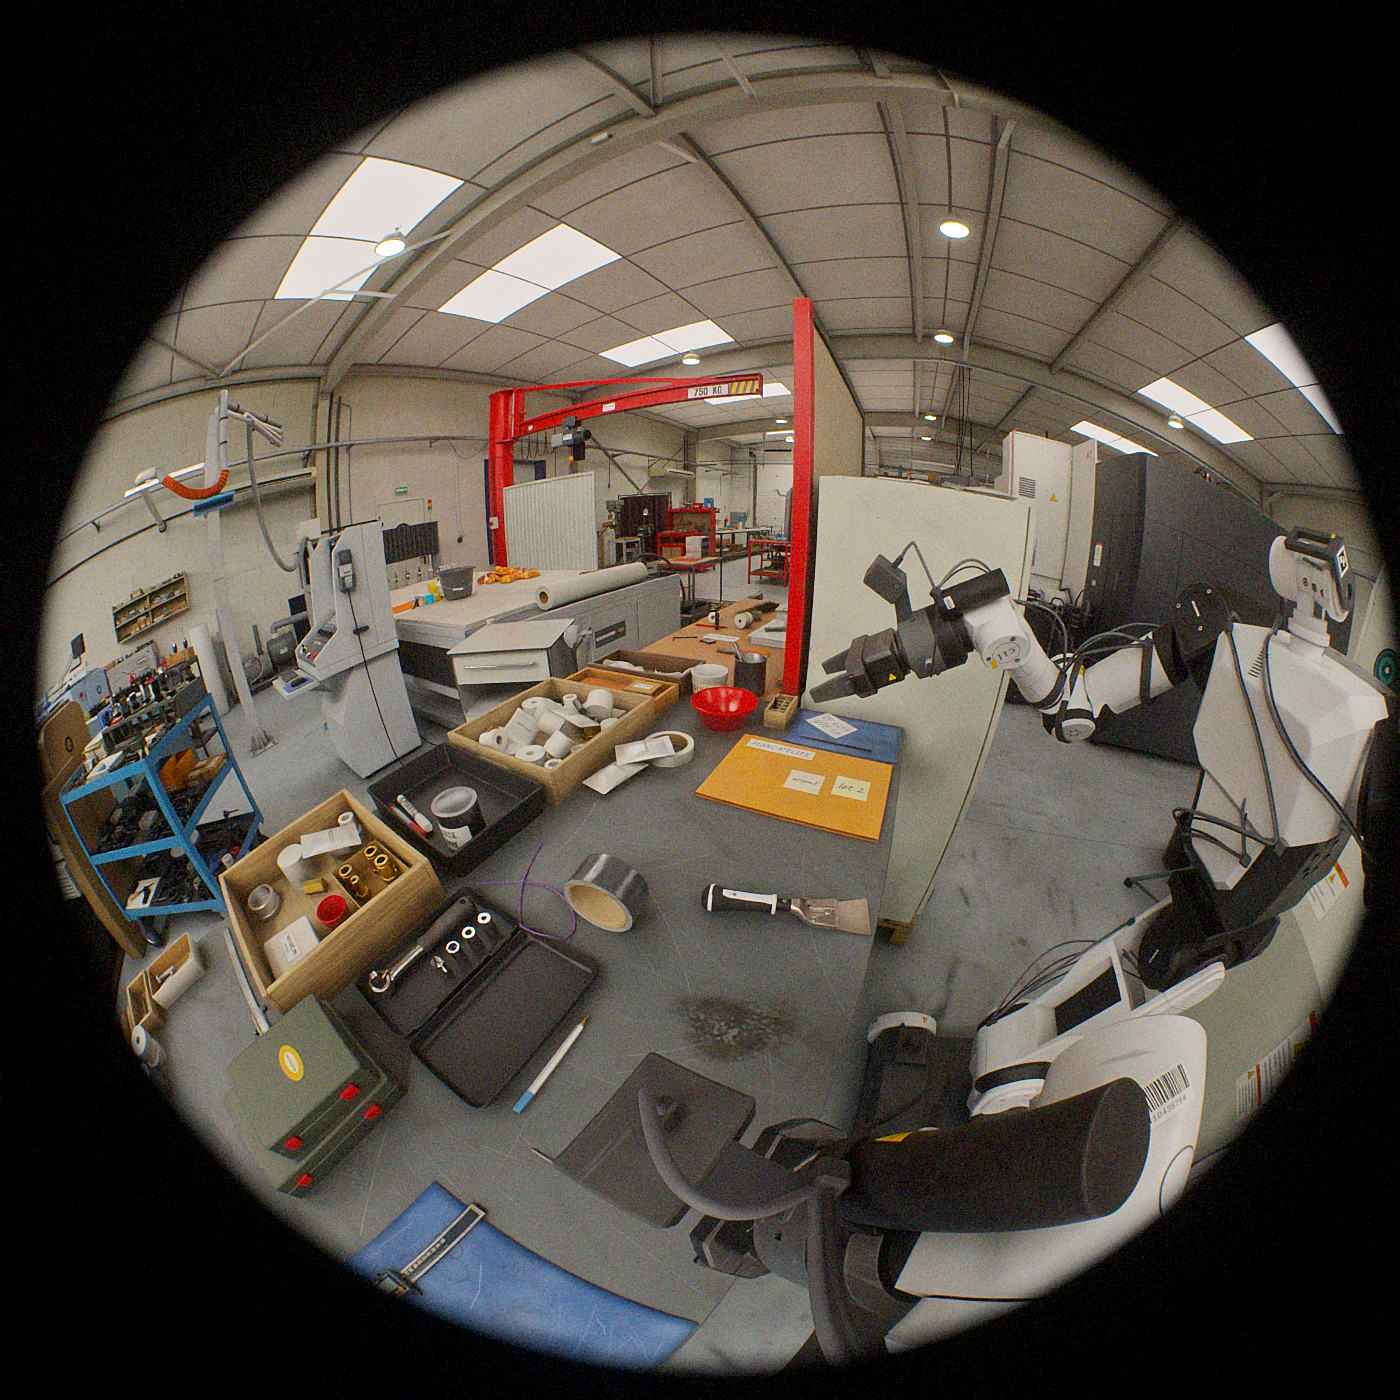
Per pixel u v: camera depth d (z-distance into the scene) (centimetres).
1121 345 237.4
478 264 234.4
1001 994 101.5
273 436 189.6
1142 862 137.9
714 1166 8.3
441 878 52.8
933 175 113.6
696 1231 9.6
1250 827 16.0
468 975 37.5
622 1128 9.5
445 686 249.4
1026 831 176.5
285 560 372.5
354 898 44.1
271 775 192.0
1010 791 208.3
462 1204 12.7
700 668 114.7
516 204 134.2
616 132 82.6
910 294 364.4
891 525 83.2
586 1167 7.7
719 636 165.8
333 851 49.2
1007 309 312.4
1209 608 27.6
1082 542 279.8
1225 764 21.3
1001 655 43.8
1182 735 203.0
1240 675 18.9
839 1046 33.9
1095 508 244.8
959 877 155.8
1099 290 162.2
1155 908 33.6
